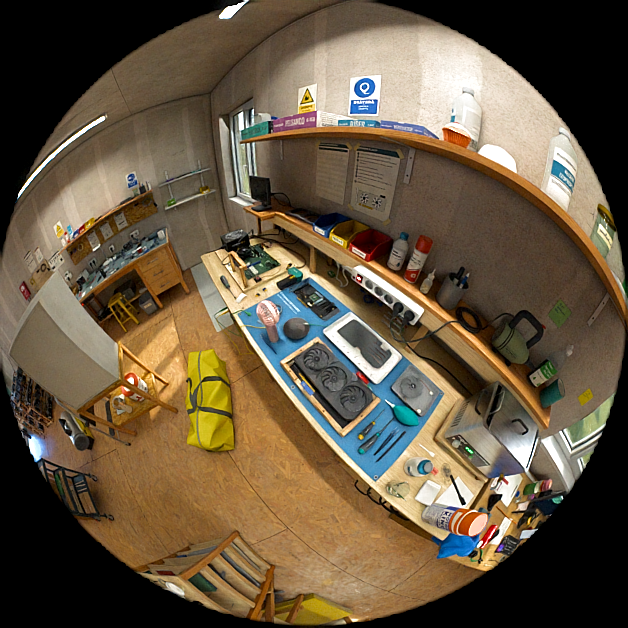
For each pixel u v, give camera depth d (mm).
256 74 544
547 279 247
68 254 906
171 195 1709
